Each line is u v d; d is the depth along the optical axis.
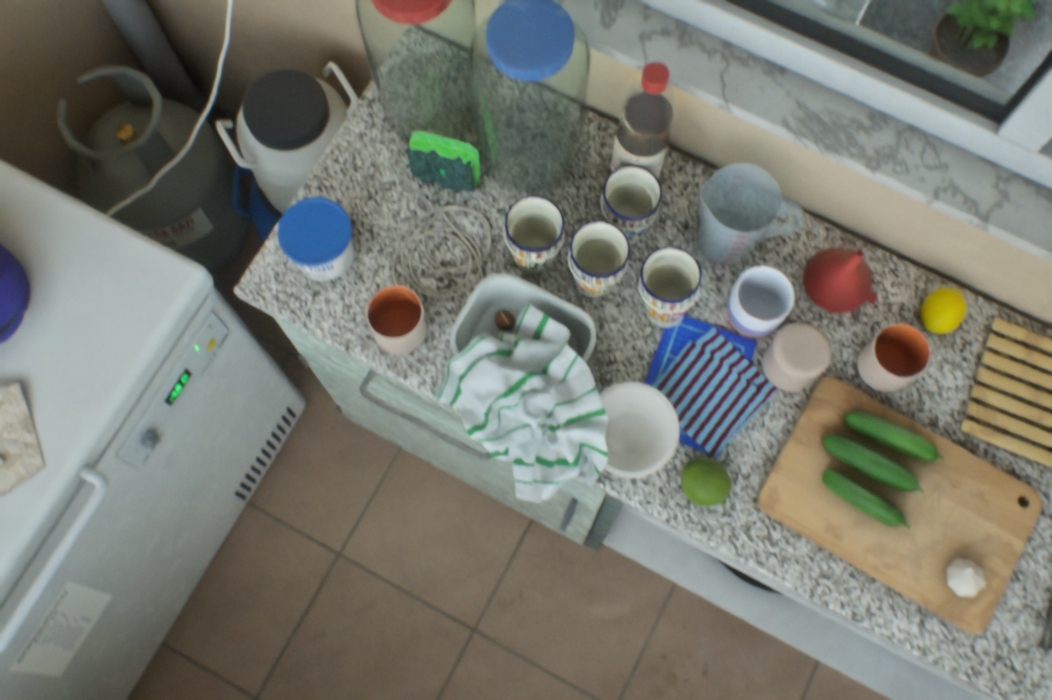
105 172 2.059
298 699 2.184
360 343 1.516
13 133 2.037
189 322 1.609
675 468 1.462
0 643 1.421
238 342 1.811
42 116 2.091
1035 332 1.522
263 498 2.309
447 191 1.588
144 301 1.545
